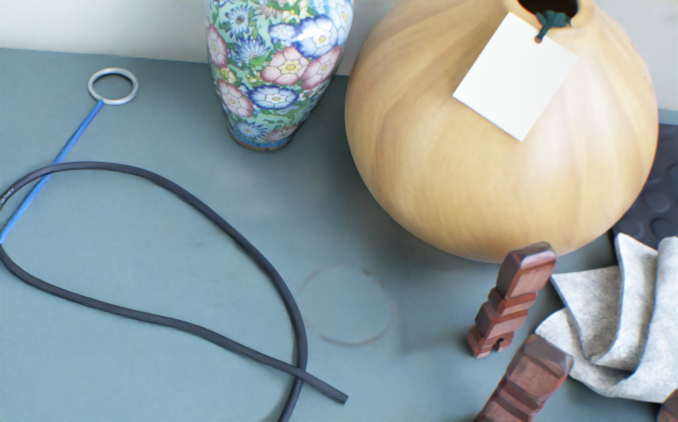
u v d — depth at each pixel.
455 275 0.638
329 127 0.702
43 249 0.636
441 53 0.550
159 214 0.654
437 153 0.550
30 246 0.637
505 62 0.527
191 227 0.650
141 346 0.601
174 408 0.580
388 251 0.646
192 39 0.746
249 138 0.673
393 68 0.569
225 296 0.622
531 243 0.566
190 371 0.593
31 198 0.654
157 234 0.646
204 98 0.712
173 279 0.628
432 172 0.556
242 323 0.612
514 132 0.530
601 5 0.685
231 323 0.612
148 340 0.603
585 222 0.559
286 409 0.573
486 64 0.529
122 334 0.605
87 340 0.602
